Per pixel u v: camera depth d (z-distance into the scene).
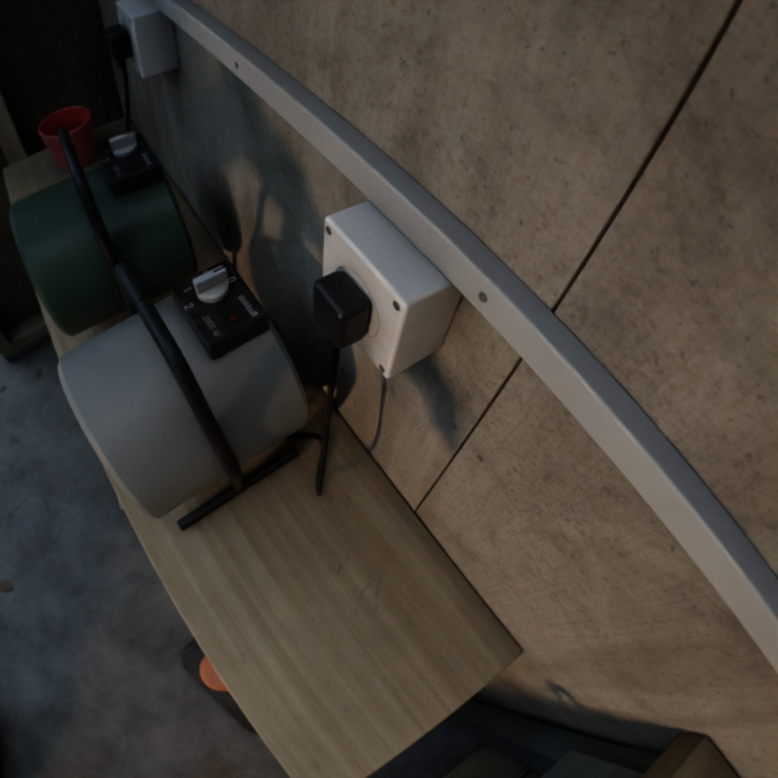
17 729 0.831
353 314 0.293
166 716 0.928
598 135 0.174
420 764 0.957
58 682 0.911
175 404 0.398
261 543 0.558
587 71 0.161
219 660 0.488
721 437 0.195
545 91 0.182
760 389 0.168
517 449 0.344
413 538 0.586
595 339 0.234
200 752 0.903
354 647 0.517
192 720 0.935
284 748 0.452
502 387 0.330
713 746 0.291
